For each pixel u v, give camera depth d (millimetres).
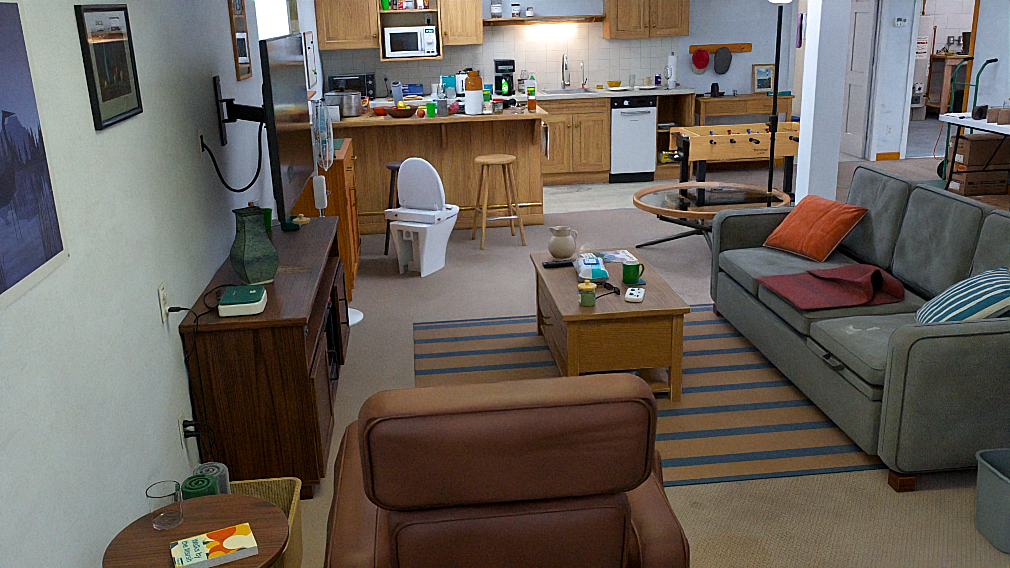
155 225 2891
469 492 1777
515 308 5398
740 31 9210
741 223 4906
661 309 3894
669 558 1997
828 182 5458
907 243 4252
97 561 2223
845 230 4583
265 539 2107
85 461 2186
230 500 2282
